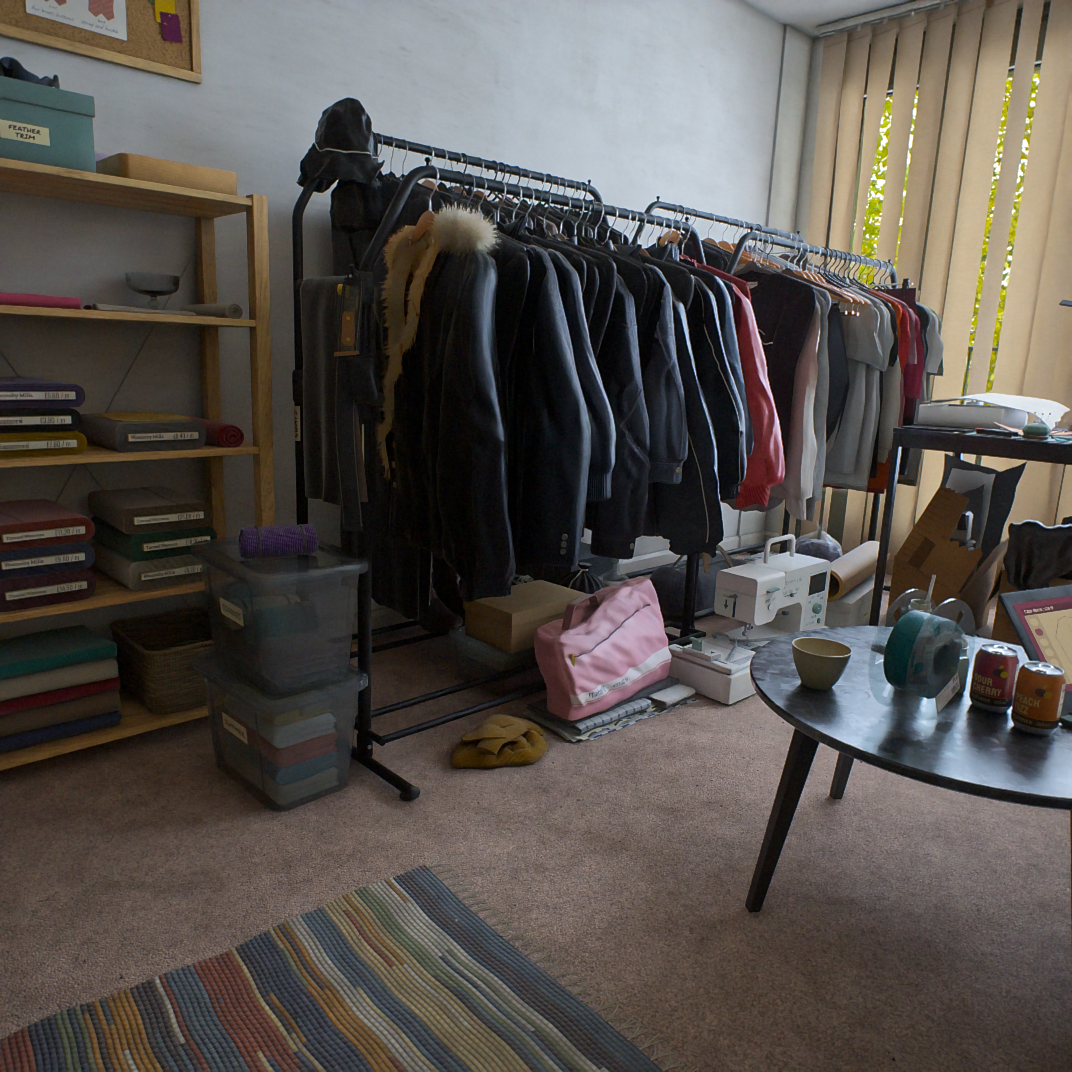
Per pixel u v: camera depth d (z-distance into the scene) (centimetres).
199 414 228.2
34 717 184.0
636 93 319.7
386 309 188.7
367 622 185.1
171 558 197.0
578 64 297.5
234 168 222.9
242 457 238.6
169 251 215.5
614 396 196.2
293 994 125.2
